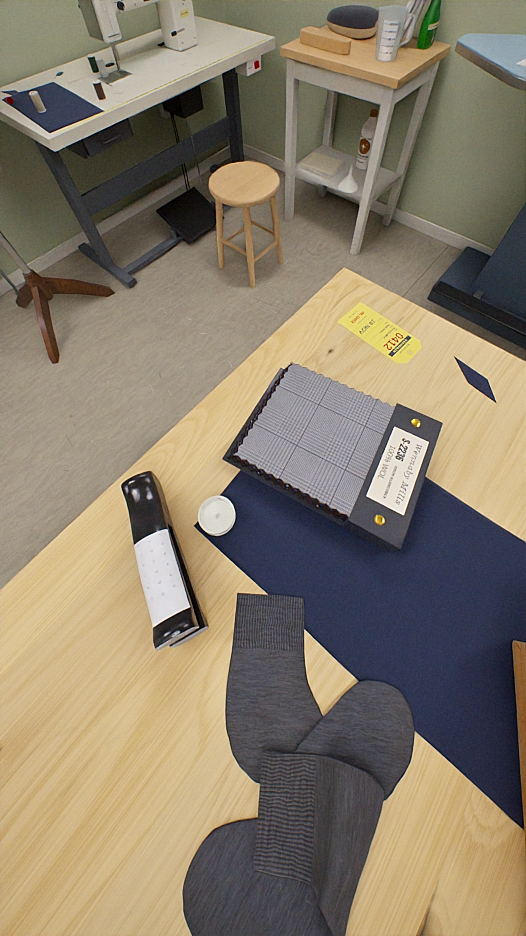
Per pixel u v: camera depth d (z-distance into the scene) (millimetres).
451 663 341
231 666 343
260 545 399
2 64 1417
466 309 1670
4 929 268
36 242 1884
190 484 438
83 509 1301
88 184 1922
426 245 1999
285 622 359
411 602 367
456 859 279
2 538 1257
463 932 261
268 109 2197
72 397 1549
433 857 280
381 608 365
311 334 554
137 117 1923
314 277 1892
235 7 1916
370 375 512
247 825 289
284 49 1462
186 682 340
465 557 387
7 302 1859
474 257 1793
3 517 1294
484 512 411
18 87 1423
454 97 1551
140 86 1395
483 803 294
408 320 563
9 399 1552
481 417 473
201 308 1799
